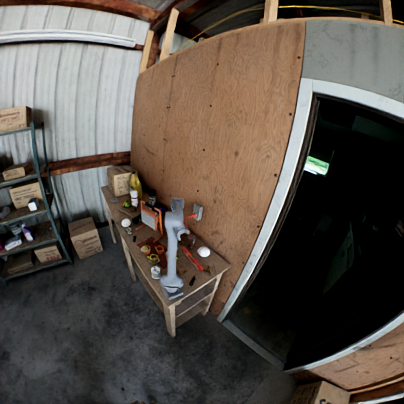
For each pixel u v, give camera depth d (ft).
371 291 1.839
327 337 2.218
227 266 3.363
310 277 6.633
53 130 4.208
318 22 0.927
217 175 3.199
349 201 8.559
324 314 3.417
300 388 1.974
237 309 5.049
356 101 1.124
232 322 4.535
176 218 2.102
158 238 3.759
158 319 4.255
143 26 4.177
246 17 4.107
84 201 6.736
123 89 5.611
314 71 1.360
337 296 3.452
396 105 0.736
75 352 2.230
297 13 2.653
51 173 4.476
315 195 10.064
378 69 0.722
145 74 4.632
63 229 5.615
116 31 3.626
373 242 2.976
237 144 2.676
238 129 2.577
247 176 2.690
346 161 8.183
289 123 1.914
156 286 2.607
